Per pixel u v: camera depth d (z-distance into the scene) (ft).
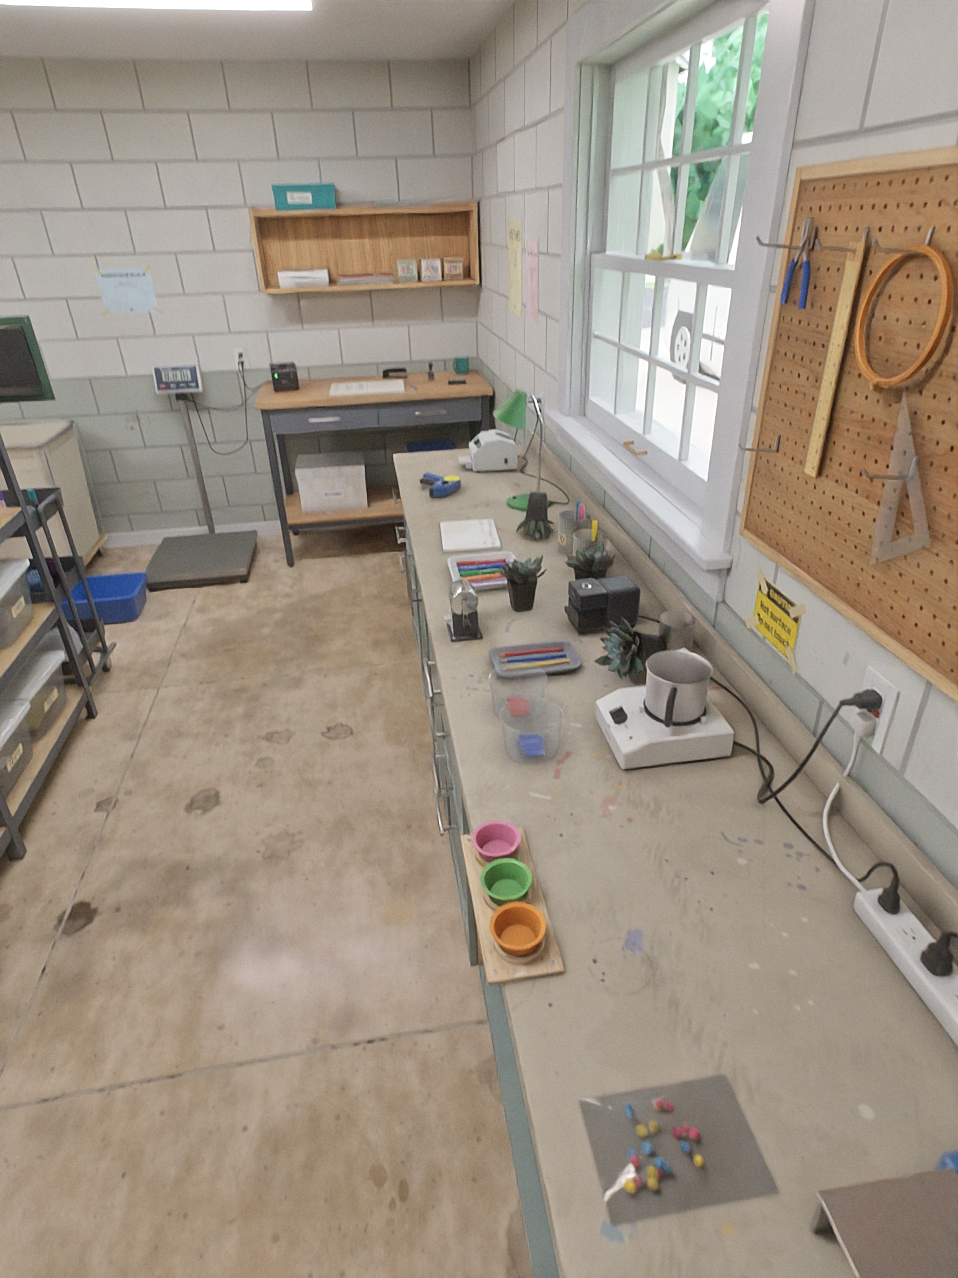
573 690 5.037
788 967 3.163
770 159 4.089
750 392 4.577
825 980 3.108
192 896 7.396
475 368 15.014
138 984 6.571
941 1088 2.733
